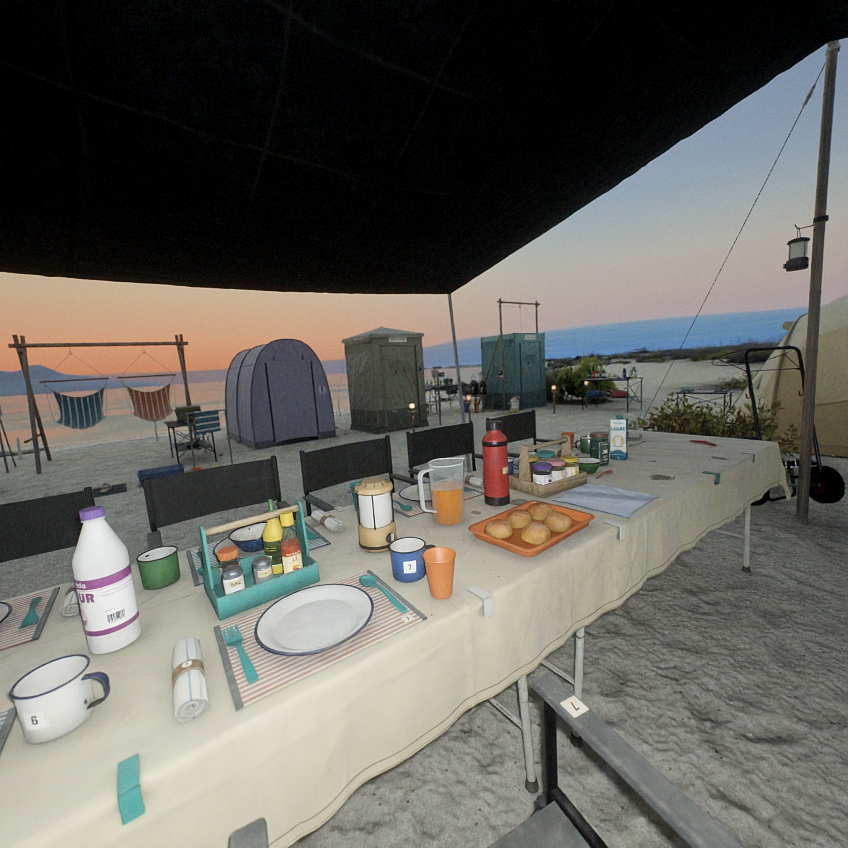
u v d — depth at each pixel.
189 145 1.552
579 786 1.172
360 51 1.425
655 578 2.227
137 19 1.187
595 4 1.573
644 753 1.256
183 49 1.278
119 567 0.786
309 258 2.443
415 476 4.665
